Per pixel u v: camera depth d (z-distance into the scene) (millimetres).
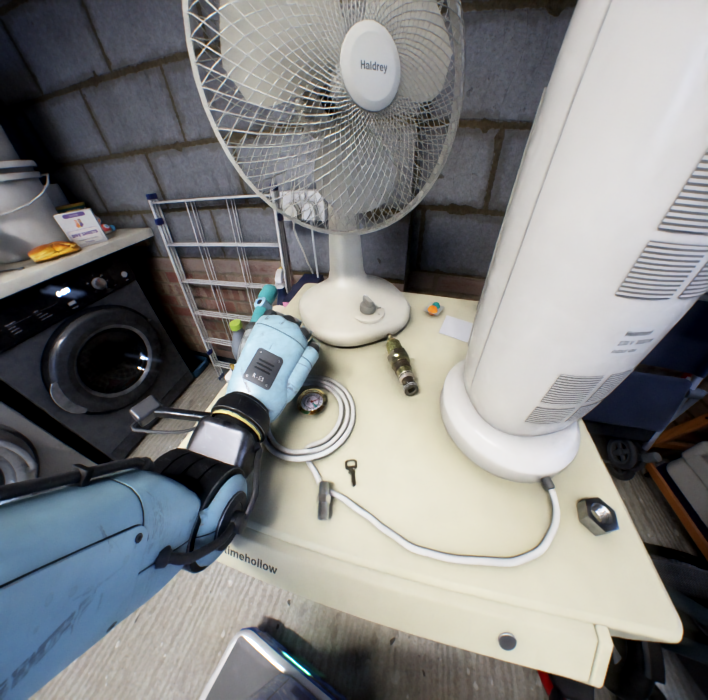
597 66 102
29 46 688
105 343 1304
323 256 848
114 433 1038
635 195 105
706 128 83
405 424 322
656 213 104
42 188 817
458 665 613
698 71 77
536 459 234
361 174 345
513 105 549
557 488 247
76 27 632
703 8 71
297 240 781
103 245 884
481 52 505
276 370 273
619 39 92
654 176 98
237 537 228
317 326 441
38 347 752
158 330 1218
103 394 957
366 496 255
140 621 683
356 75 234
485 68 521
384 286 517
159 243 1112
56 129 858
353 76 233
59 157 936
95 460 1100
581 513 221
